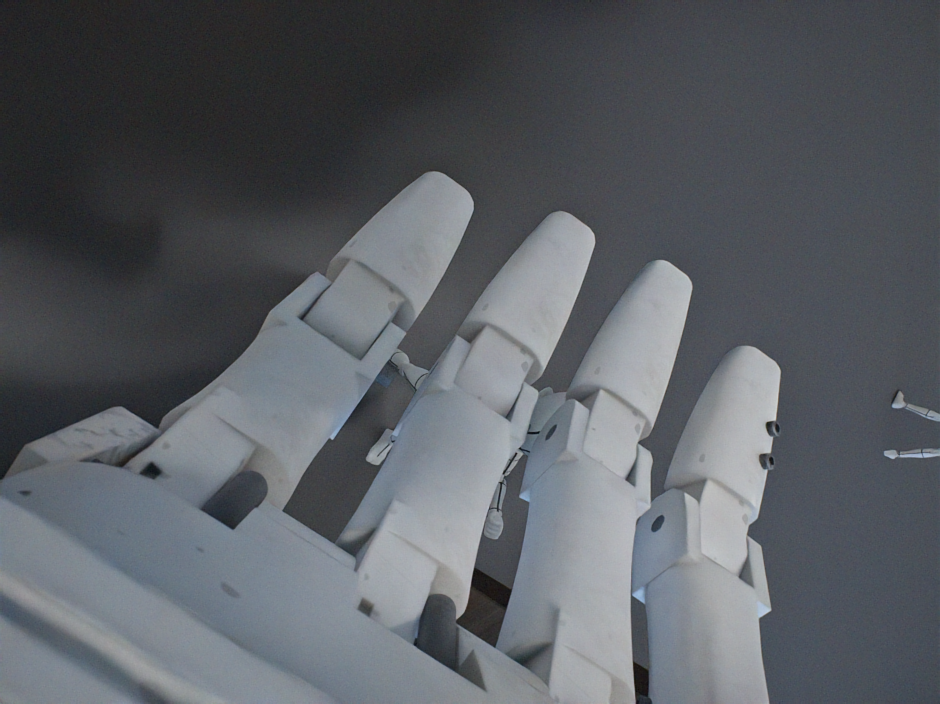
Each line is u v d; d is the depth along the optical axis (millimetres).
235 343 196
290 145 202
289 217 203
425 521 64
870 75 381
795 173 346
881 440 411
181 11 183
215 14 188
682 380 306
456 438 76
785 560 360
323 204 209
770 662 358
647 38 282
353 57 211
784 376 350
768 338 340
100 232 176
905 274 416
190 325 189
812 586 377
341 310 82
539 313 97
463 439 77
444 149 231
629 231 282
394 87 220
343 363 75
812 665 382
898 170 405
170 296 186
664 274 115
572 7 259
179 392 189
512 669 56
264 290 200
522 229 251
